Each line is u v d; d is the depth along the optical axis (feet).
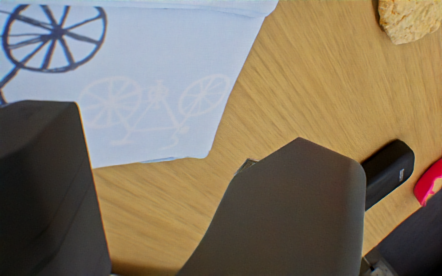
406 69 1.363
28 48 0.688
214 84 0.917
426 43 1.338
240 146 1.144
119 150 0.872
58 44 0.710
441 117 1.701
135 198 1.045
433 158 1.898
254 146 1.176
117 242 1.102
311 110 1.220
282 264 0.288
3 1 0.598
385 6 1.092
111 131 0.835
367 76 1.271
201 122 0.955
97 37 0.737
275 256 0.293
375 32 1.172
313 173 0.374
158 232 1.168
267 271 0.283
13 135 0.381
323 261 0.295
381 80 1.323
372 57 1.230
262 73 1.032
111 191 0.990
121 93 0.805
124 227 1.084
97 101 0.788
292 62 1.065
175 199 1.127
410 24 1.165
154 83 0.832
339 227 0.325
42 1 0.628
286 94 1.123
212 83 0.911
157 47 0.800
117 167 0.959
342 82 1.222
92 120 0.800
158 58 0.811
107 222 1.041
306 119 1.232
